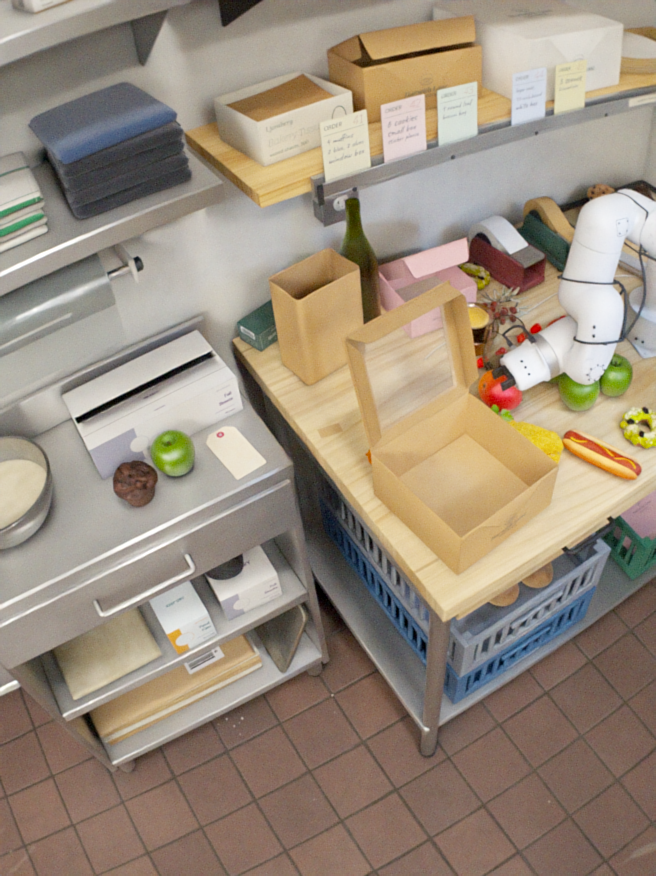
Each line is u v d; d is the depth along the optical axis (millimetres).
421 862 1600
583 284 1102
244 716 1901
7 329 1080
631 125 1721
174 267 1350
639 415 1253
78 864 1629
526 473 1188
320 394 1381
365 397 1073
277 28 1127
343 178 1024
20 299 1085
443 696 1660
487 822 1651
